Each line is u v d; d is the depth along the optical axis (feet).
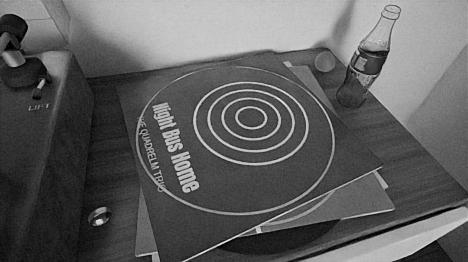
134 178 1.160
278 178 1.123
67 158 0.964
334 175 1.149
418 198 1.168
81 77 1.285
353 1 1.843
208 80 1.562
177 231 0.947
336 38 2.039
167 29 1.593
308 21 1.851
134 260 0.935
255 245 0.959
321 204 1.075
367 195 1.115
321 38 1.995
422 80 2.812
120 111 1.439
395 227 1.205
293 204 1.044
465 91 2.668
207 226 0.965
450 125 2.877
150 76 1.666
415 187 1.206
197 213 0.997
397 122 1.498
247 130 1.304
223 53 1.832
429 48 2.462
